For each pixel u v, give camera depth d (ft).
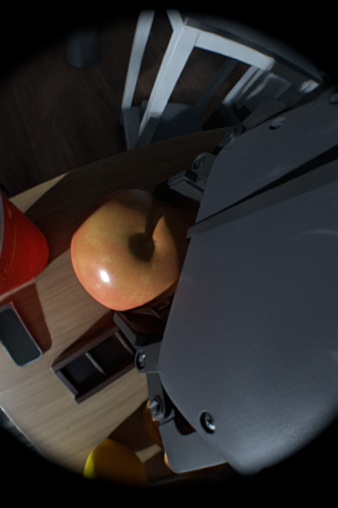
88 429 0.465
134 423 0.511
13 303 0.433
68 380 0.426
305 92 1.379
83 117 3.060
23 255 0.273
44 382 0.445
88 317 0.506
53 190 0.500
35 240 0.341
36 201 0.483
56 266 0.490
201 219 0.213
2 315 0.414
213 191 0.208
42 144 2.806
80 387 0.448
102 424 0.480
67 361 0.431
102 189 0.546
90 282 0.337
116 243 0.307
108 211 0.323
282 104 0.211
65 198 0.510
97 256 0.308
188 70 3.936
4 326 0.414
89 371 0.462
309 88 1.319
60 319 0.481
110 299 0.340
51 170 2.842
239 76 4.532
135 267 0.315
